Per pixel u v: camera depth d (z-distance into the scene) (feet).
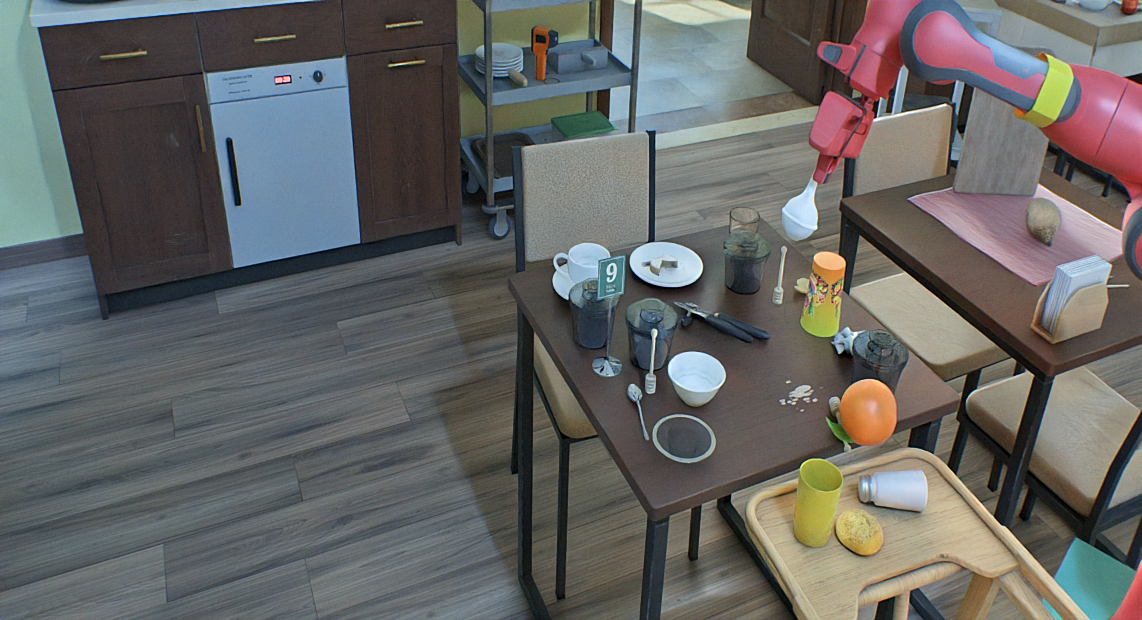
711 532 8.432
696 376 5.718
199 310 10.858
